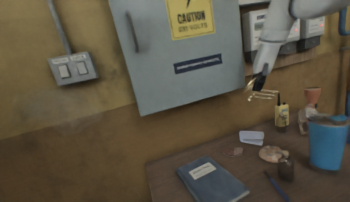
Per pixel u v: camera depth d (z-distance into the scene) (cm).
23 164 59.5
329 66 93.0
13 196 60.9
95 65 59.2
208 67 56.4
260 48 48.5
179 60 53.0
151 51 49.9
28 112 56.4
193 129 76.6
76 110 60.6
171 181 57.7
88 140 64.2
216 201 43.9
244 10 69.2
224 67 58.2
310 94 73.8
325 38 87.6
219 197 44.9
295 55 82.3
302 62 86.7
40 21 52.0
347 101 95.9
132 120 67.4
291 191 43.8
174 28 50.3
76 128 62.0
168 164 68.2
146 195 77.1
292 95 89.8
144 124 69.3
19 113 55.8
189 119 74.9
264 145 66.6
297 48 81.1
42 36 53.0
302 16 36.0
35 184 62.1
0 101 53.6
